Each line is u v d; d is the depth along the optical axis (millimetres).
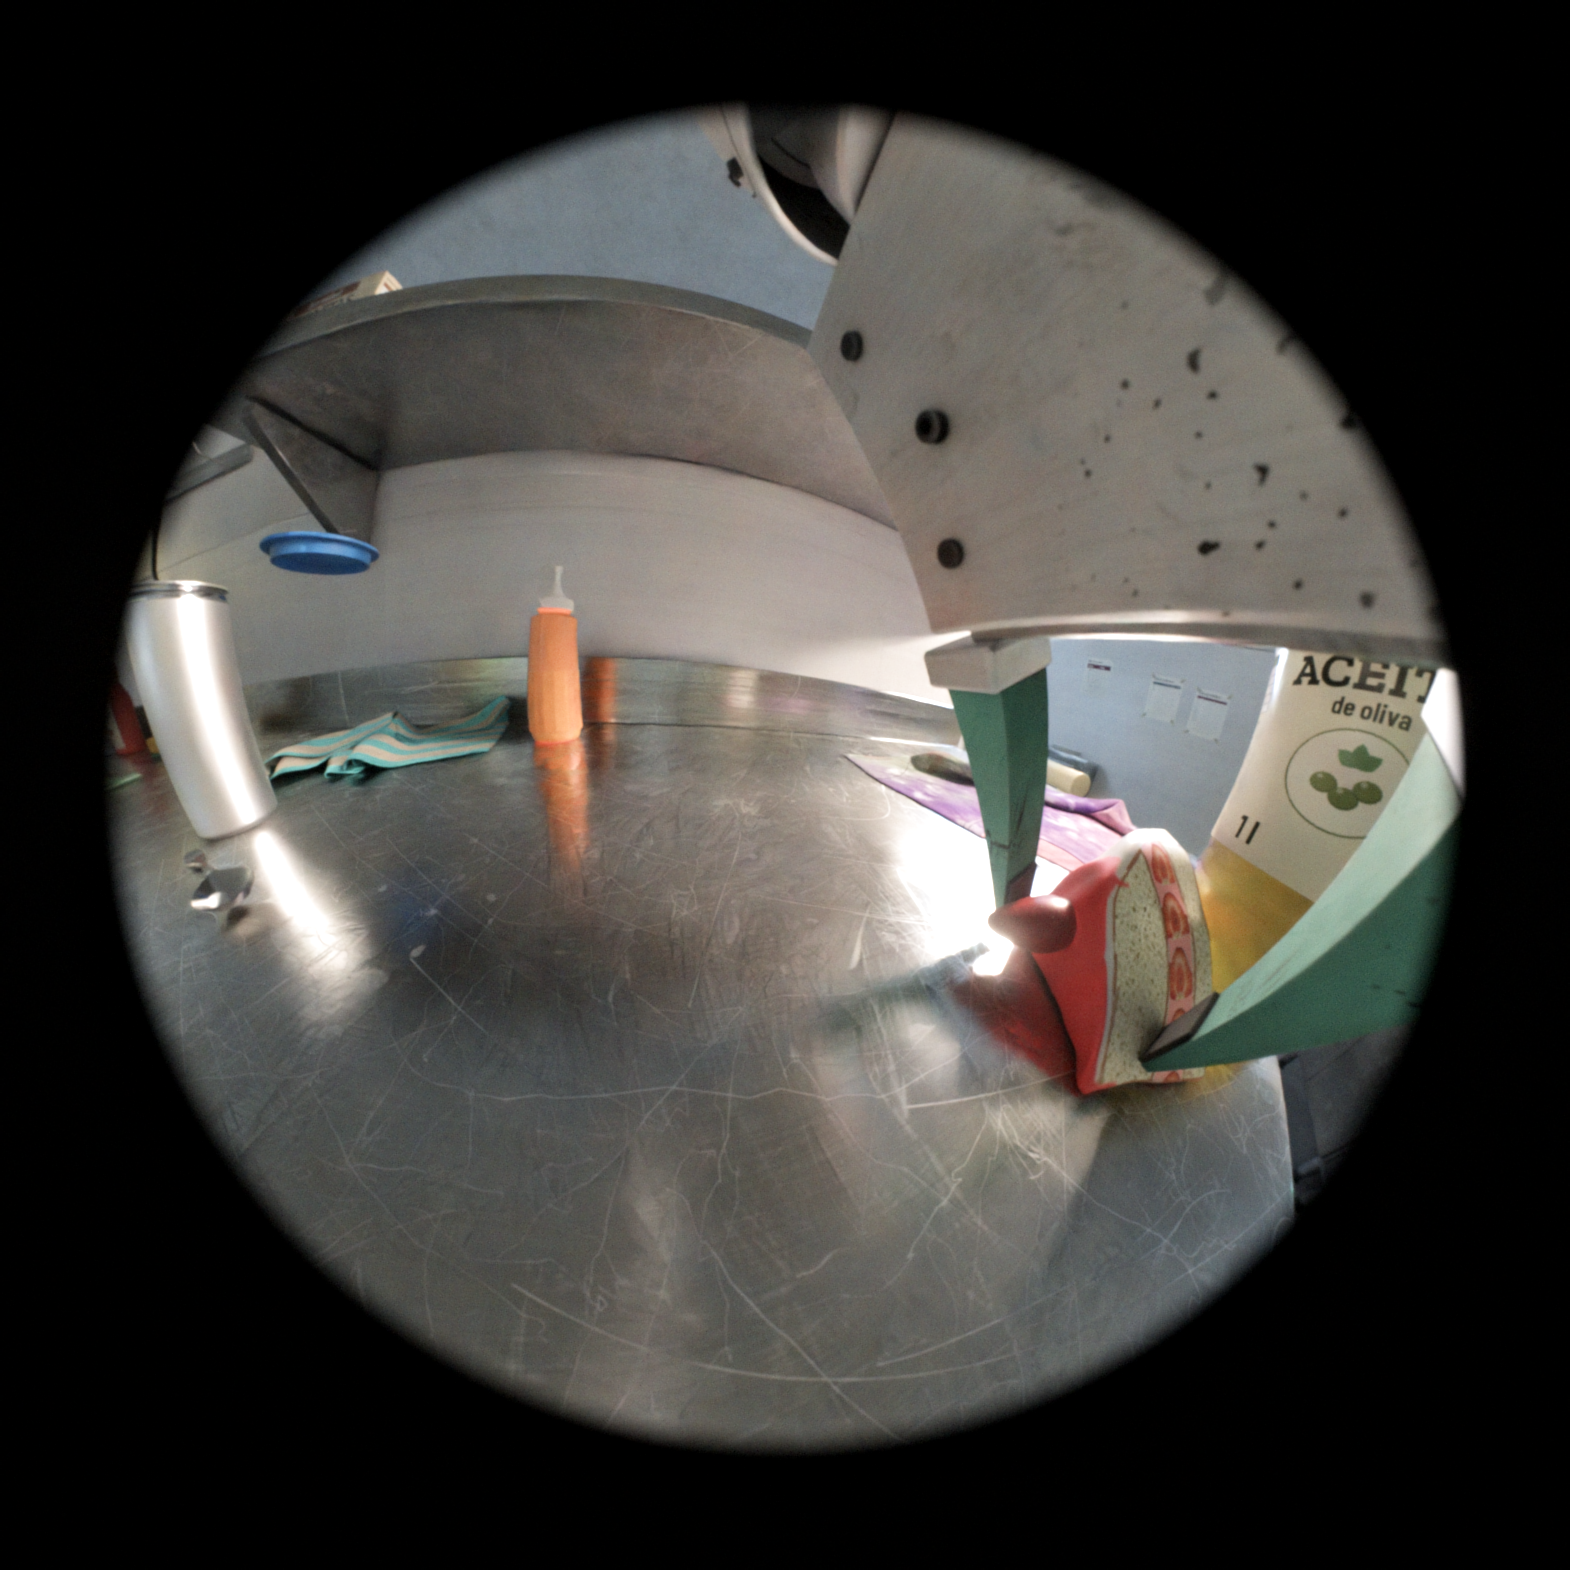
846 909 116
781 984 80
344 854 58
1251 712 506
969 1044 59
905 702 550
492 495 205
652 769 238
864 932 104
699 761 276
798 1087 50
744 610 413
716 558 366
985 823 88
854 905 119
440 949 53
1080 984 59
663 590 361
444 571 220
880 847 169
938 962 90
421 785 133
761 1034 63
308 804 65
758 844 156
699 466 295
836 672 505
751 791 224
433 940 54
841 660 499
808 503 367
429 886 71
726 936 95
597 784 193
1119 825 237
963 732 80
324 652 150
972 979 82
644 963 77
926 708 575
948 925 109
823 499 370
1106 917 59
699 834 156
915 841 181
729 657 435
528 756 222
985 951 94
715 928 98
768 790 231
